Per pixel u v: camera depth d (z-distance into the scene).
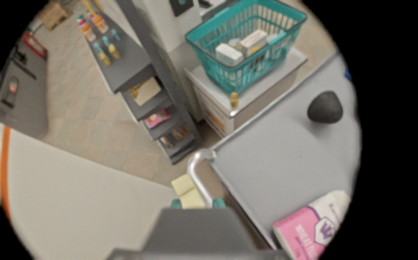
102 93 2.111
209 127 1.413
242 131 0.428
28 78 2.450
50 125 2.272
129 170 1.509
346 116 0.349
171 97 0.792
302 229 0.264
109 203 0.189
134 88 0.794
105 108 1.969
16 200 0.093
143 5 0.569
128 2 0.397
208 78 0.841
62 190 0.139
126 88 0.638
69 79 2.613
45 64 3.404
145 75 0.639
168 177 1.357
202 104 1.087
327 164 0.331
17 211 0.089
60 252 0.099
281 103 0.423
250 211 0.351
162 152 1.469
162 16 0.606
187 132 1.292
